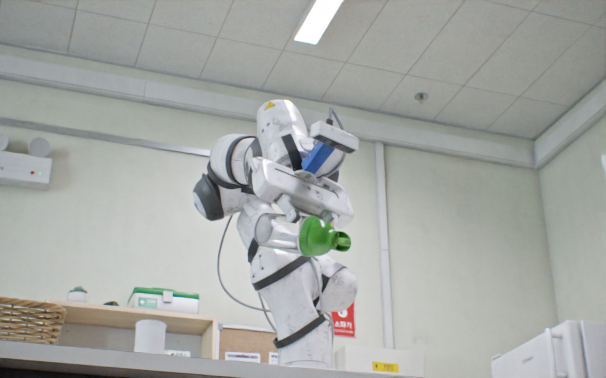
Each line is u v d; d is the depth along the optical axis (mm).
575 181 4517
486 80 4407
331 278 1970
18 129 3961
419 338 4191
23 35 4051
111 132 4104
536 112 4670
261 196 1581
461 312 4324
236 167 1984
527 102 4585
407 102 4573
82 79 4110
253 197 2163
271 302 1922
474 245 4509
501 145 4769
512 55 4227
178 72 4318
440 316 4277
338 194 1693
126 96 4164
